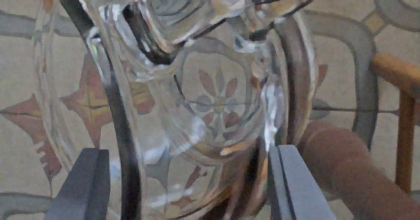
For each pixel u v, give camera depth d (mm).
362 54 1142
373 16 1135
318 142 1036
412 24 1140
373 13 1135
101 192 182
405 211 787
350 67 1144
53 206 173
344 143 1008
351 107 1152
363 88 1149
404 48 1144
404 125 1038
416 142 1165
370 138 1160
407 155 1042
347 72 1145
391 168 1168
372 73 1147
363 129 1158
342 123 1155
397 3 1135
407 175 1047
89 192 179
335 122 1154
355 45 1140
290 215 172
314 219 166
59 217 168
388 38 1141
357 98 1151
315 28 1133
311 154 1035
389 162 1167
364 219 844
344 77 1145
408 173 1047
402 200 817
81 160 193
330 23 1133
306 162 1044
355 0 1131
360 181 897
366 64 1144
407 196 840
